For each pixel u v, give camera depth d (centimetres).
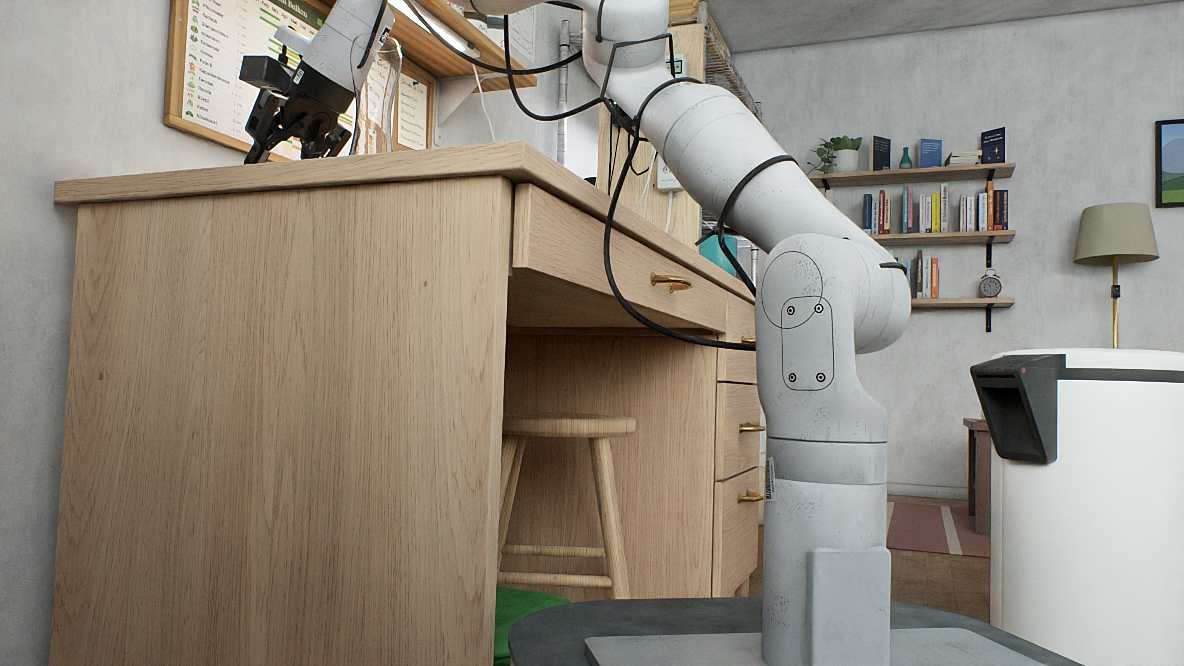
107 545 98.6
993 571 144.3
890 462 437.3
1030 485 135.5
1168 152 398.6
